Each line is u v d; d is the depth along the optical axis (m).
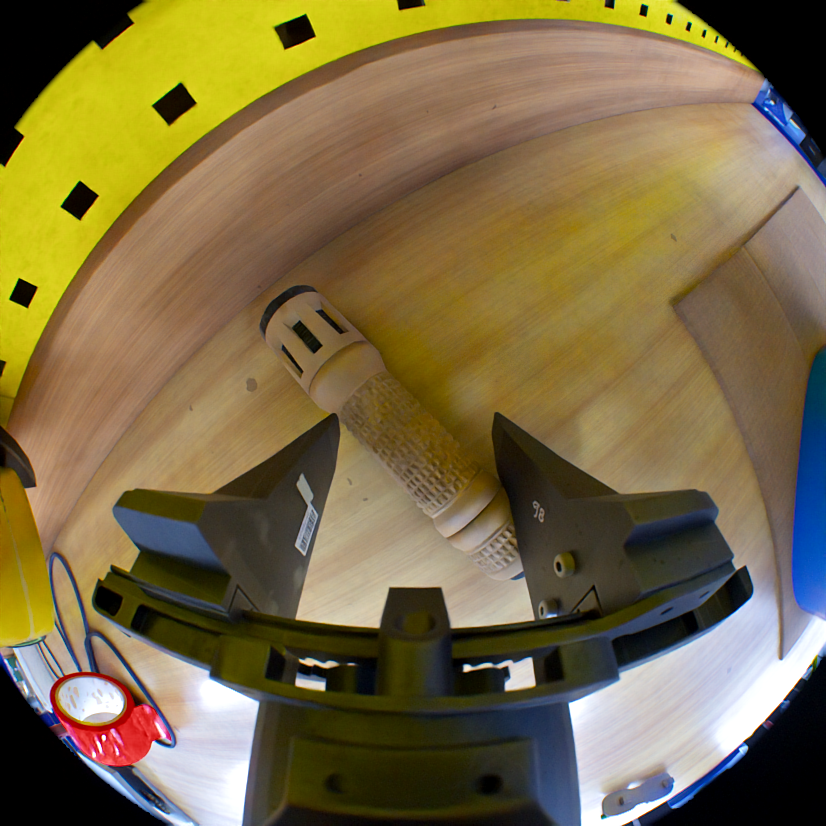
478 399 0.137
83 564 0.163
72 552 0.167
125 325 0.113
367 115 0.100
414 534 0.132
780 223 0.113
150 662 0.140
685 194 0.136
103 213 0.056
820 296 0.098
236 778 0.112
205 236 0.109
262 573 0.070
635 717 0.092
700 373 0.121
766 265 0.114
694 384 0.121
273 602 0.074
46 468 0.121
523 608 0.119
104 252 0.078
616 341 0.131
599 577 0.055
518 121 0.137
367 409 0.114
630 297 0.133
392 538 0.133
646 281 0.133
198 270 0.121
